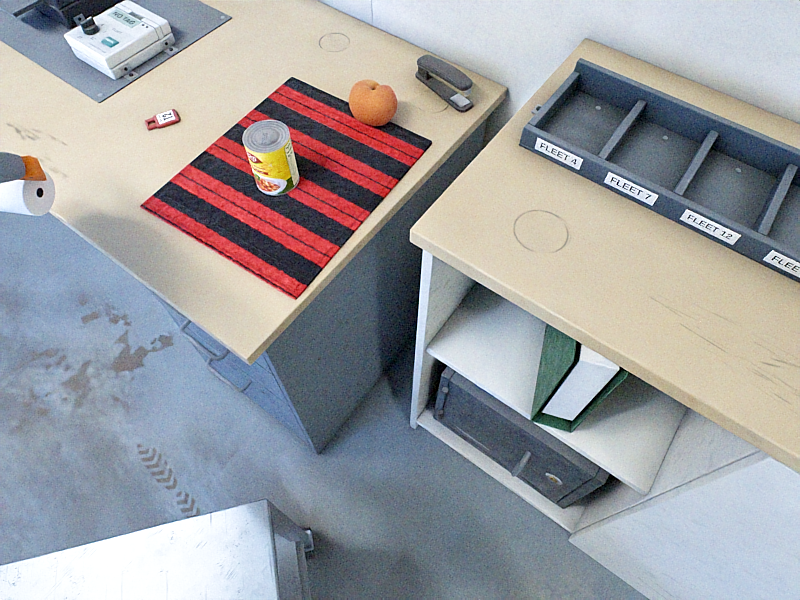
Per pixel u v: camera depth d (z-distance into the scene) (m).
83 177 0.941
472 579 1.268
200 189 0.925
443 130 1.017
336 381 1.218
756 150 0.732
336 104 1.045
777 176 0.740
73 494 1.354
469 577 1.270
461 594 1.252
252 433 1.443
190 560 0.791
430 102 1.058
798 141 0.787
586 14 0.890
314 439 1.311
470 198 0.719
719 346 0.609
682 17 0.806
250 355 0.769
